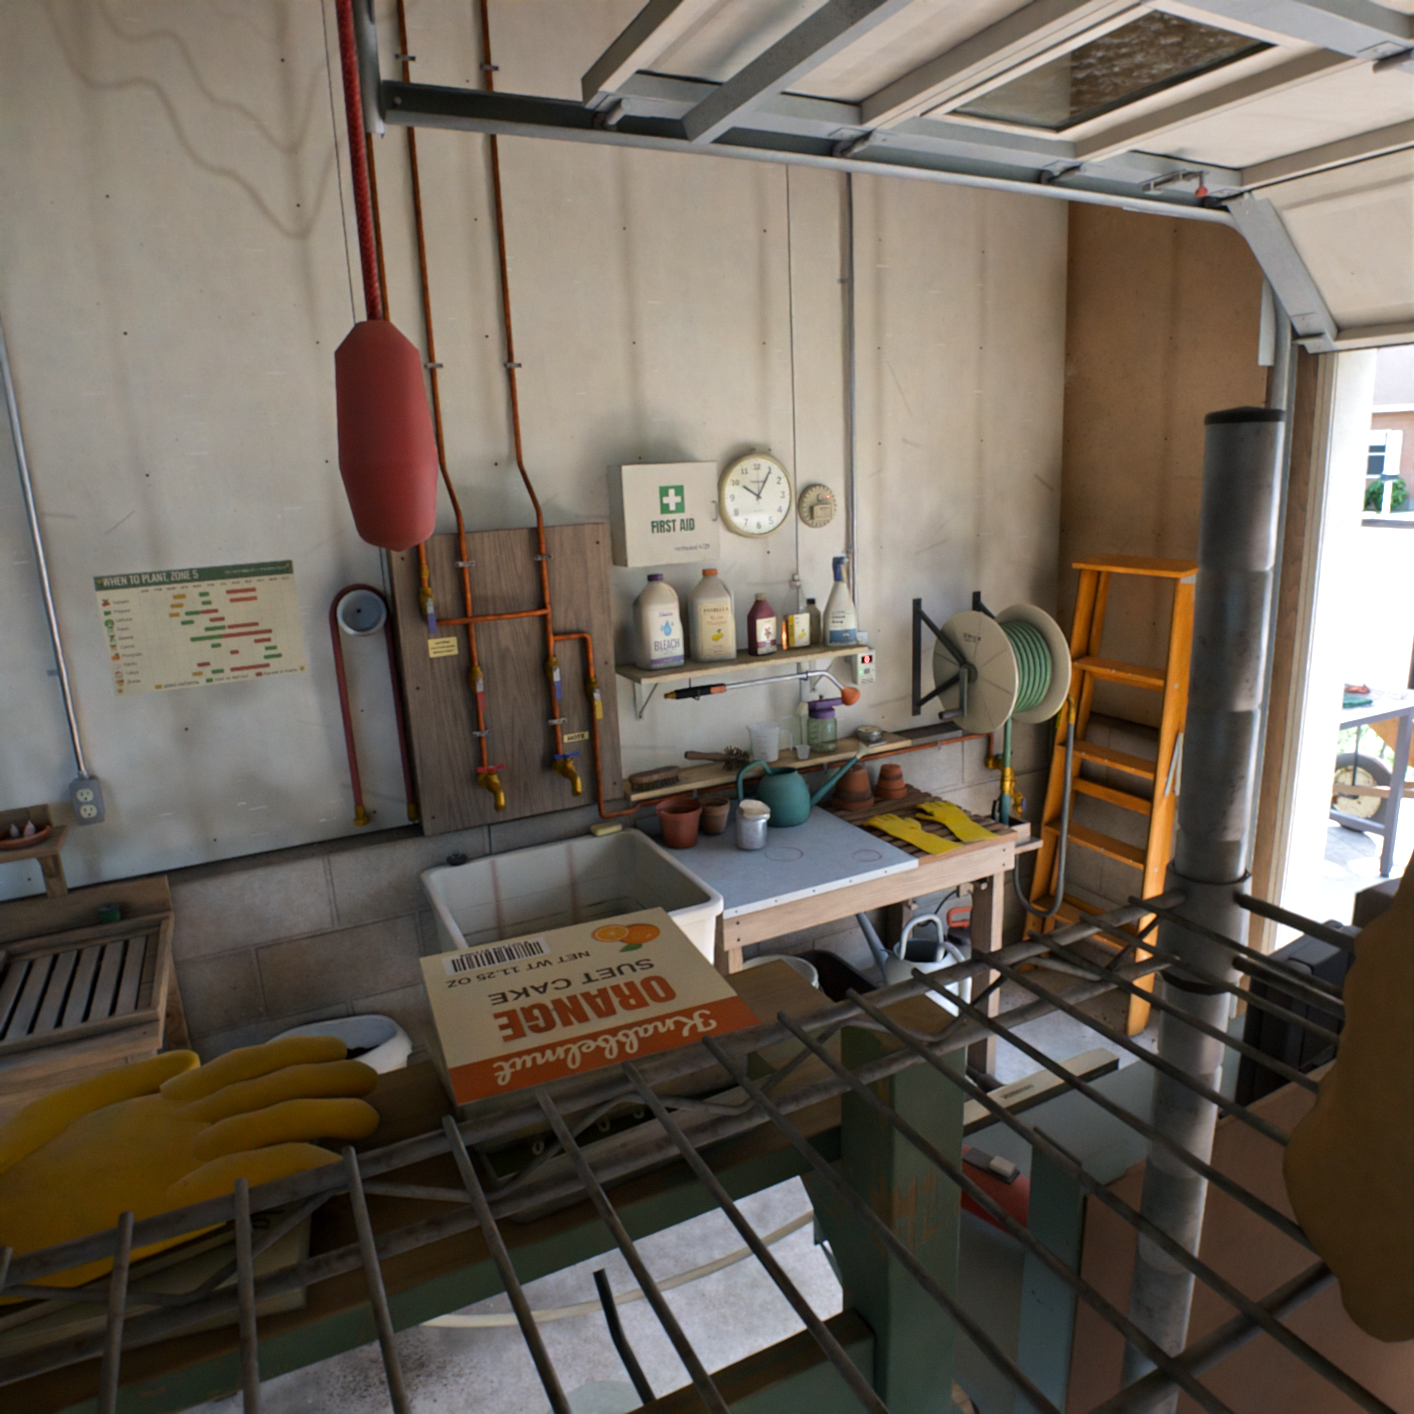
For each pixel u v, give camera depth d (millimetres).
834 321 2853
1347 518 2627
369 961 2505
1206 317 2779
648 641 2638
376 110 1463
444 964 456
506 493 2525
